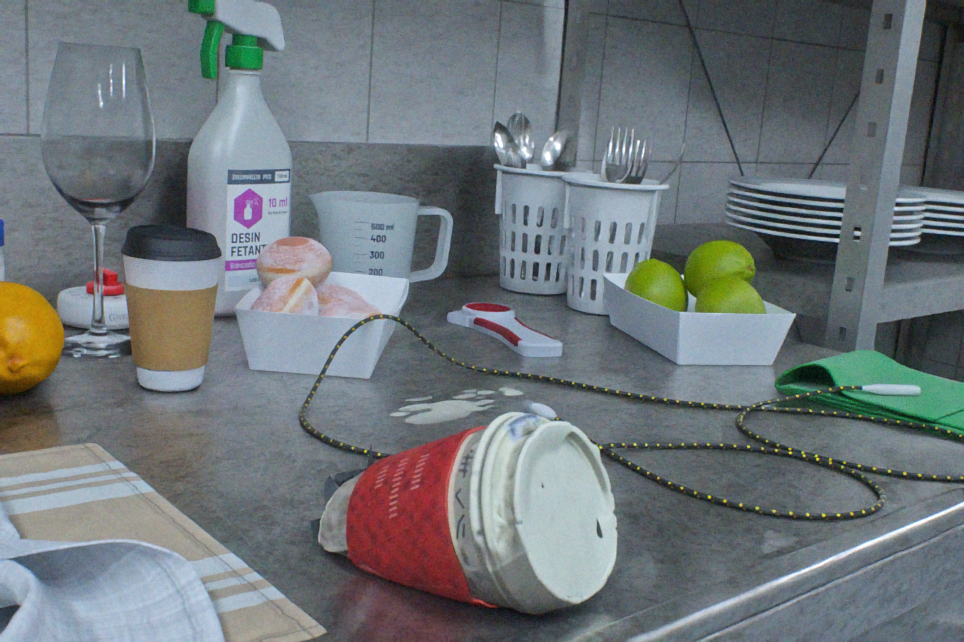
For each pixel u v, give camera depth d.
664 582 0.540
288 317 0.832
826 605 0.555
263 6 1.001
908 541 0.602
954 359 2.094
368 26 1.190
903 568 0.605
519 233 1.232
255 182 1.010
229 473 0.638
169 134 1.066
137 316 0.764
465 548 0.482
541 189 1.212
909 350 2.123
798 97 1.739
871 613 0.590
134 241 0.755
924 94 1.994
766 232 1.264
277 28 1.018
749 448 0.750
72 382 0.788
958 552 0.650
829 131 1.816
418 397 0.817
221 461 0.656
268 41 1.015
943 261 1.400
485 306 1.096
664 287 1.071
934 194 1.572
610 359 0.976
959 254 1.484
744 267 1.047
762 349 0.990
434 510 0.491
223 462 0.654
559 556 0.488
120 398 0.760
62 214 0.991
